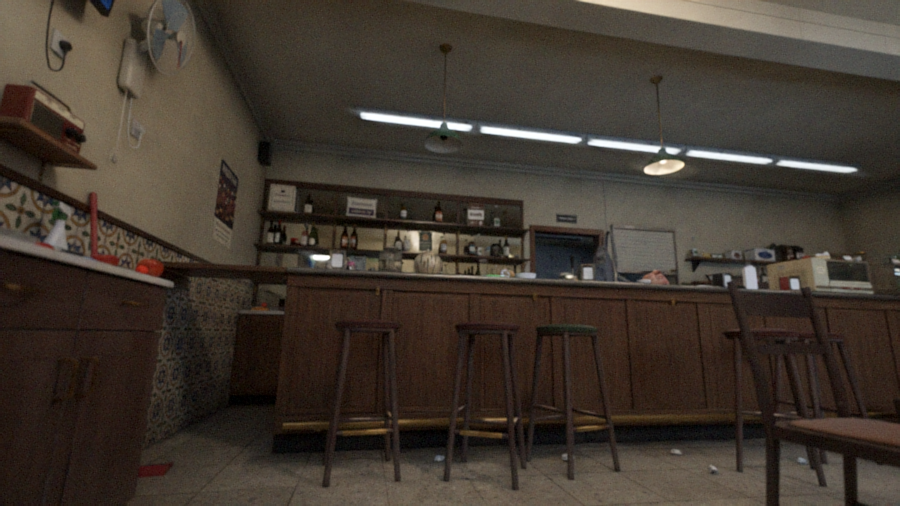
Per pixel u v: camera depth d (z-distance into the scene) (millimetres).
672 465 2328
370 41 3288
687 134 4681
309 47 3372
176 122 2649
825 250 6350
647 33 2822
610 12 2647
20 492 1024
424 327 2686
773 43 2907
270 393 4051
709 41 2892
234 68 3568
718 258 5695
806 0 2846
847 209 6453
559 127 4567
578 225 5612
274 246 4591
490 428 2645
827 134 4647
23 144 1466
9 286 921
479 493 1848
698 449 2686
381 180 5186
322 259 4860
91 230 1839
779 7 2875
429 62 3523
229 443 2617
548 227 5506
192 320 3056
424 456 2395
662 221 5884
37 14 1555
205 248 3220
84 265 1180
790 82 3731
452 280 2776
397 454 2003
